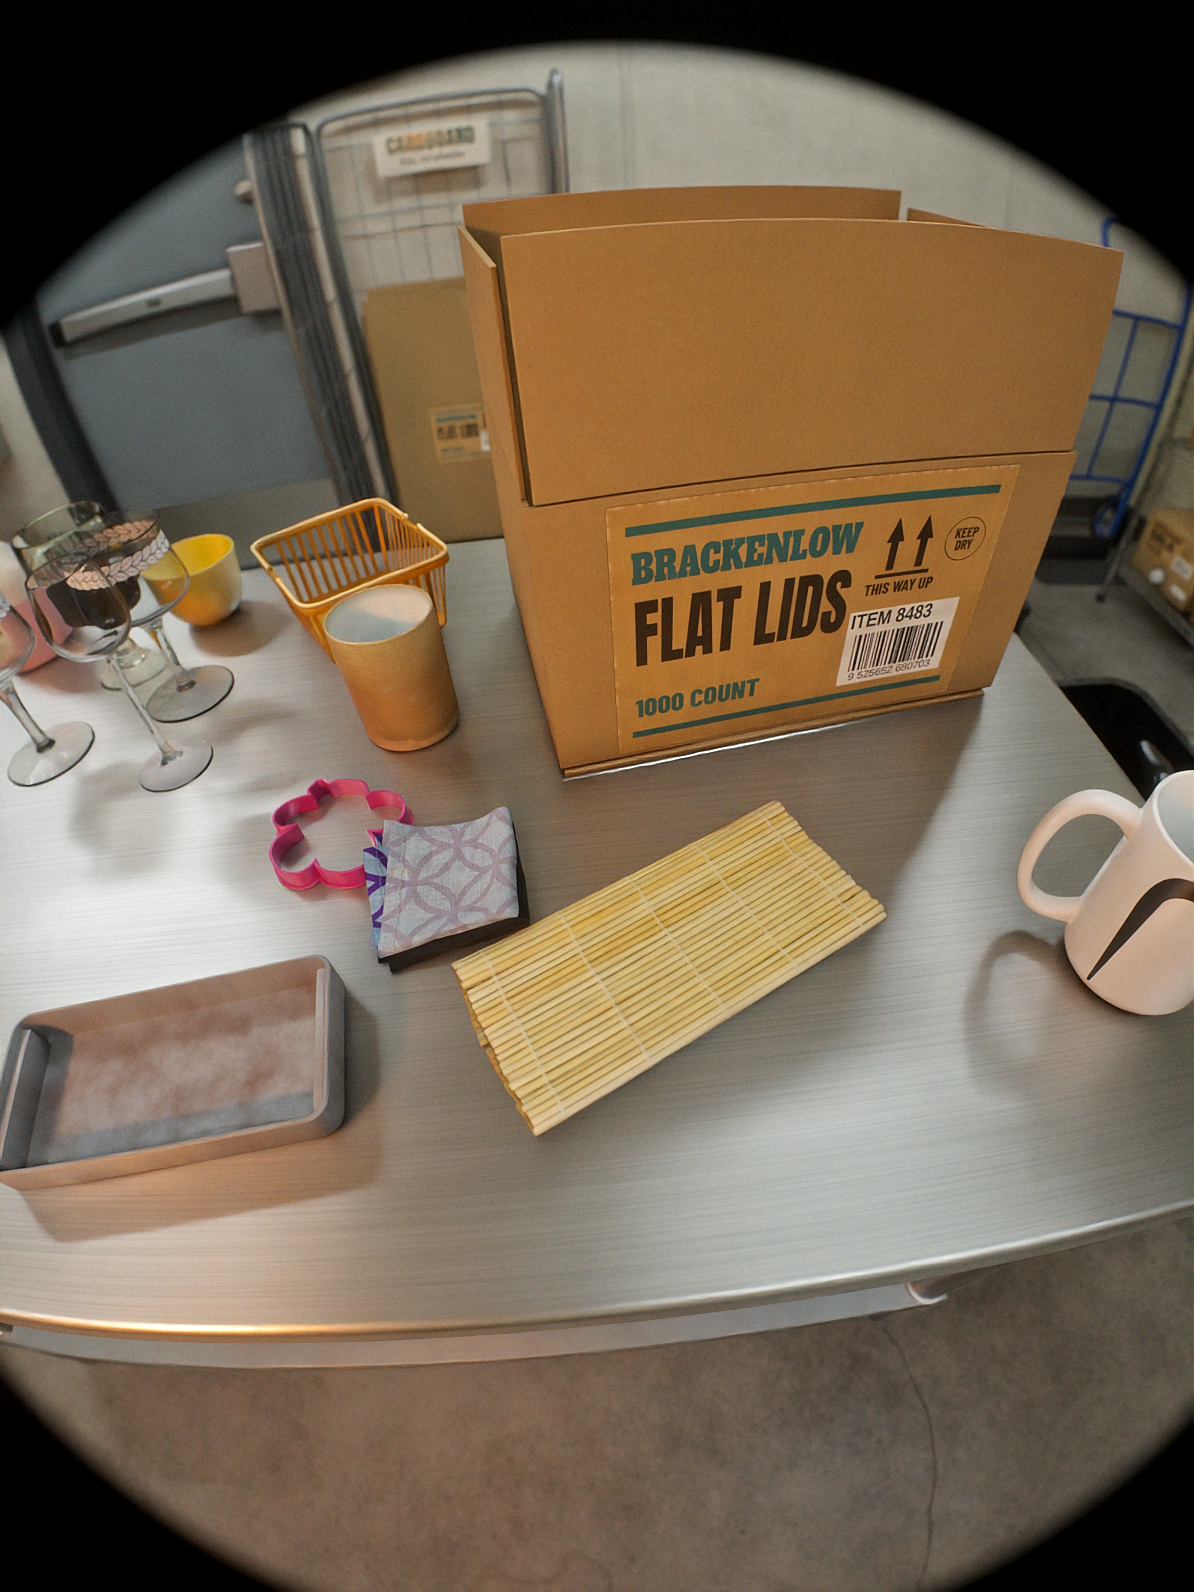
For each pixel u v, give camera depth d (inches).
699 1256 12.40
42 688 25.53
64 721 23.96
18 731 23.81
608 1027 15.07
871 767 20.28
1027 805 19.06
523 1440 36.96
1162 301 79.25
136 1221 12.97
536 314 11.83
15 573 24.19
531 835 19.19
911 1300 32.44
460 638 25.61
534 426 13.32
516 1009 15.53
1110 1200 12.42
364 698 20.07
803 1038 15.04
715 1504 34.45
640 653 17.92
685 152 67.88
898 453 15.36
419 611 20.80
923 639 19.75
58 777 21.93
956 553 17.75
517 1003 15.62
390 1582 31.84
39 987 16.63
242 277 73.72
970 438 15.39
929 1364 38.26
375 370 78.09
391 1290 12.19
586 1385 38.76
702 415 13.87
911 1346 38.99
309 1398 38.37
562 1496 35.04
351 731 22.46
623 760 20.73
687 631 17.76
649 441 14.05
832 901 16.87
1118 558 84.60
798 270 12.09
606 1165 13.54
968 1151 13.29
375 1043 15.42
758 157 68.51
